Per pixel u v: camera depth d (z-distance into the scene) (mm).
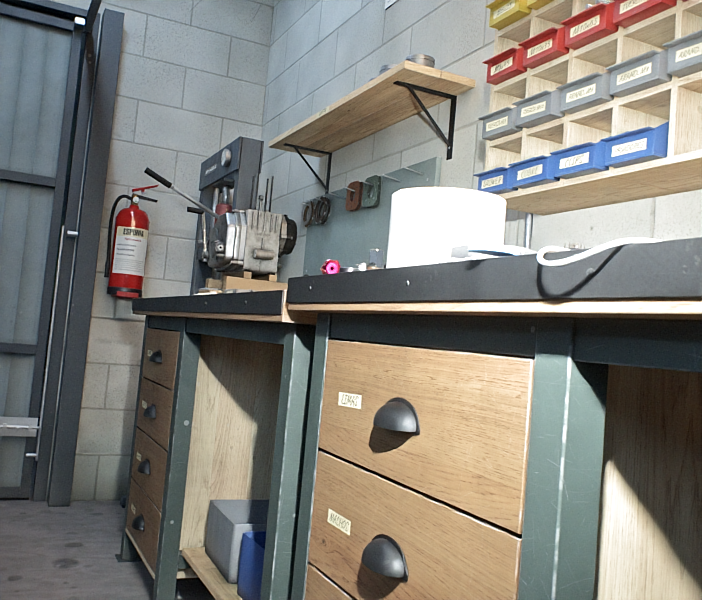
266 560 1310
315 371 1205
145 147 3402
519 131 1506
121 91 3360
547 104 1389
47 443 3197
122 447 3331
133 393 3357
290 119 3281
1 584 2187
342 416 1098
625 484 776
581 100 1314
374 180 2323
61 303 3233
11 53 3219
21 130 3230
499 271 722
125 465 3335
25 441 3183
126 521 2508
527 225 1676
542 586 682
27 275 3229
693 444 821
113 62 3251
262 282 2391
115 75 3253
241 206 2886
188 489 2100
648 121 1296
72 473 3145
